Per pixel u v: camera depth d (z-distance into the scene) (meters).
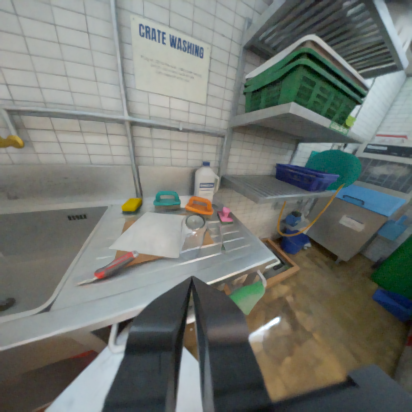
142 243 0.410
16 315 0.206
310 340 0.801
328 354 0.739
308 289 1.140
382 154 1.201
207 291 0.079
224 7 0.460
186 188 0.798
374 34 0.400
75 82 0.415
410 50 0.886
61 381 0.428
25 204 0.508
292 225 1.444
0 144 0.340
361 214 1.208
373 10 0.316
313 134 0.752
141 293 0.281
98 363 0.234
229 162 0.850
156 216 0.560
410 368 0.615
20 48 0.323
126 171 0.616
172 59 0.486
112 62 0.428
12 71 0.338
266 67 0.459
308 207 1.696
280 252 1.426
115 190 0.638
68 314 0.225
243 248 0.458
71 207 0.548
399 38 0.417
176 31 0.450
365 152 1.319
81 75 0.413
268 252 0.448
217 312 0.055
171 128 0.619
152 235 0.449
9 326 0.190
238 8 0.476
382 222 1.075
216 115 0.669
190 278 0.109
